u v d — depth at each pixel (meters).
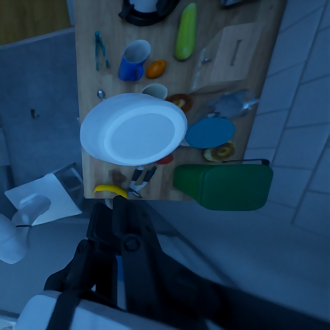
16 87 1.397
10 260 0.414
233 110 0.403
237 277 0.477
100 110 0.213
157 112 0.158
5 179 1.532
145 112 0.159
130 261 0.050
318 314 0.304
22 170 1.665
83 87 0.484
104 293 0.064
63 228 1.487
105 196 0.585
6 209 1.543
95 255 0.072
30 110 1.434
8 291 0.822
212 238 0.574
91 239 0.079
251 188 0.322
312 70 0.299
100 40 0.418
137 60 0.410
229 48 0.320
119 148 0.193
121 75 0.428
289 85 0.334
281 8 0.341
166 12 0.340
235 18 0.362
